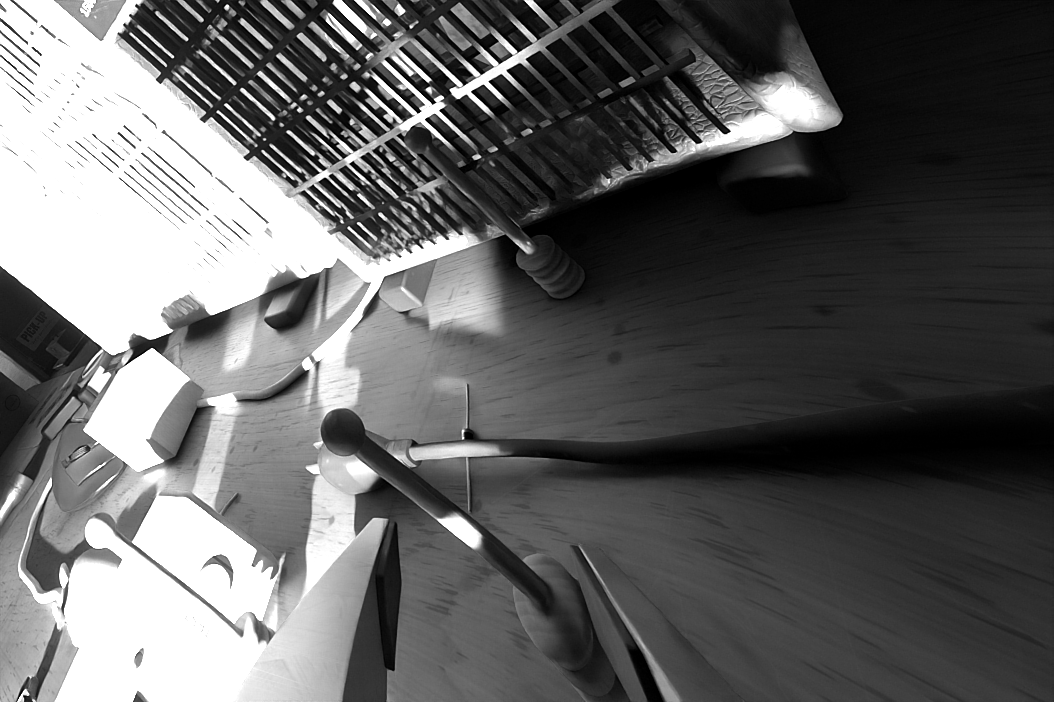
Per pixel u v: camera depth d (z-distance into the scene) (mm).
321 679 89
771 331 200
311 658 93
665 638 112
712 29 205
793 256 211
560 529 204
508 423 251
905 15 260
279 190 377
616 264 266
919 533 165
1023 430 165
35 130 546
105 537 235
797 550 170
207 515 287
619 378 225
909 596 162
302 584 277
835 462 175
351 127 316
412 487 162
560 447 214
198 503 288
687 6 203
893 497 169
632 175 254
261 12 292
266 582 287
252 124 346
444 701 203
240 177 456
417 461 262
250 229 490
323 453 291
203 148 451
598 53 265
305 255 493
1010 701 154
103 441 508
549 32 234
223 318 640
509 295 309
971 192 203
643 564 184
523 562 170
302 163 352
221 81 335
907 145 220
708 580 175
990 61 230
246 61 413
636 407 212
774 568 171
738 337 204
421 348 336
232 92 336
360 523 276
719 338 208
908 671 158
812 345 192
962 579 161
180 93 370
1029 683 154
